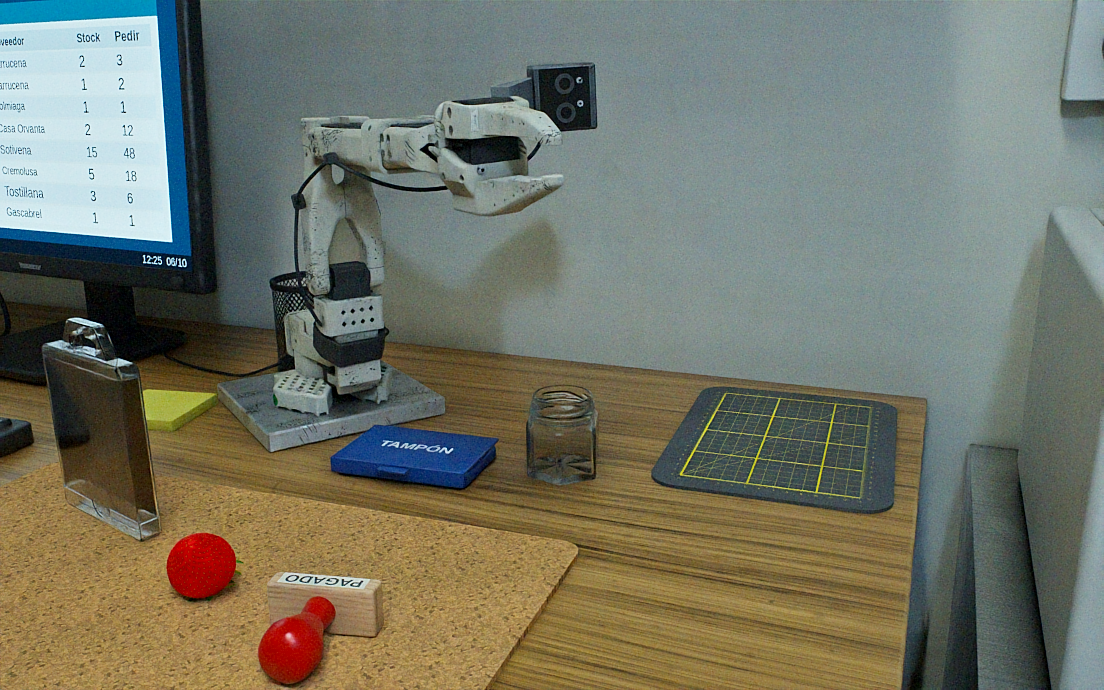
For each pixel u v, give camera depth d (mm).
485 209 560
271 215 1143
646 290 983
